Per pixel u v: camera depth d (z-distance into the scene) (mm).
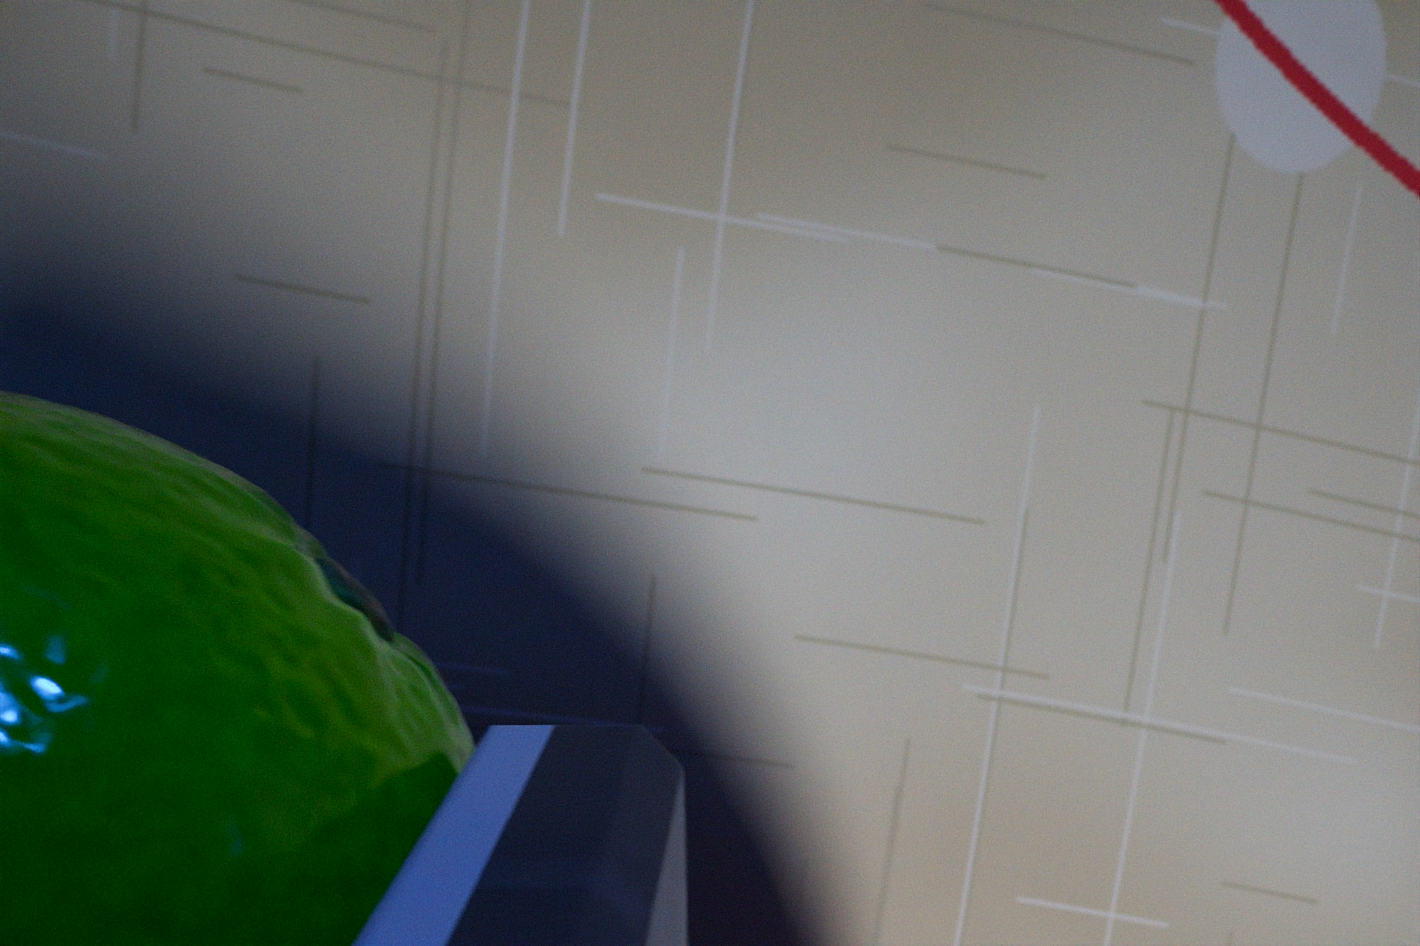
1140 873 220
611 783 89
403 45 191
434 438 197
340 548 197
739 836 211
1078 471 211
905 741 212
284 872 86
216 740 85
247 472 195
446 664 201
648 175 197
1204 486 214
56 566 85
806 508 206
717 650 207
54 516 87
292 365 194
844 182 201
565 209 196
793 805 211
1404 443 217
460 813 85
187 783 84
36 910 80
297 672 90
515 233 196
